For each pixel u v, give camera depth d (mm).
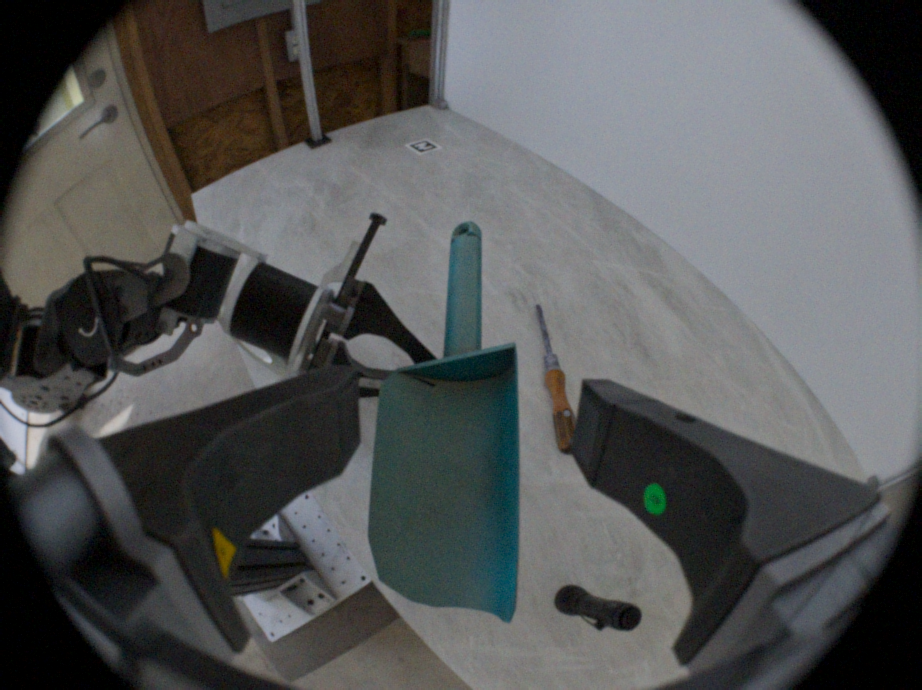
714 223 537
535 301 531
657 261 617
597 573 327
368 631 443
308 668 385
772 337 531
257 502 61
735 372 490
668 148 529
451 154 762
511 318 509
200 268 176
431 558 203
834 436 426
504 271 560
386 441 221
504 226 623
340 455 86
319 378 88
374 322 231
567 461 401
